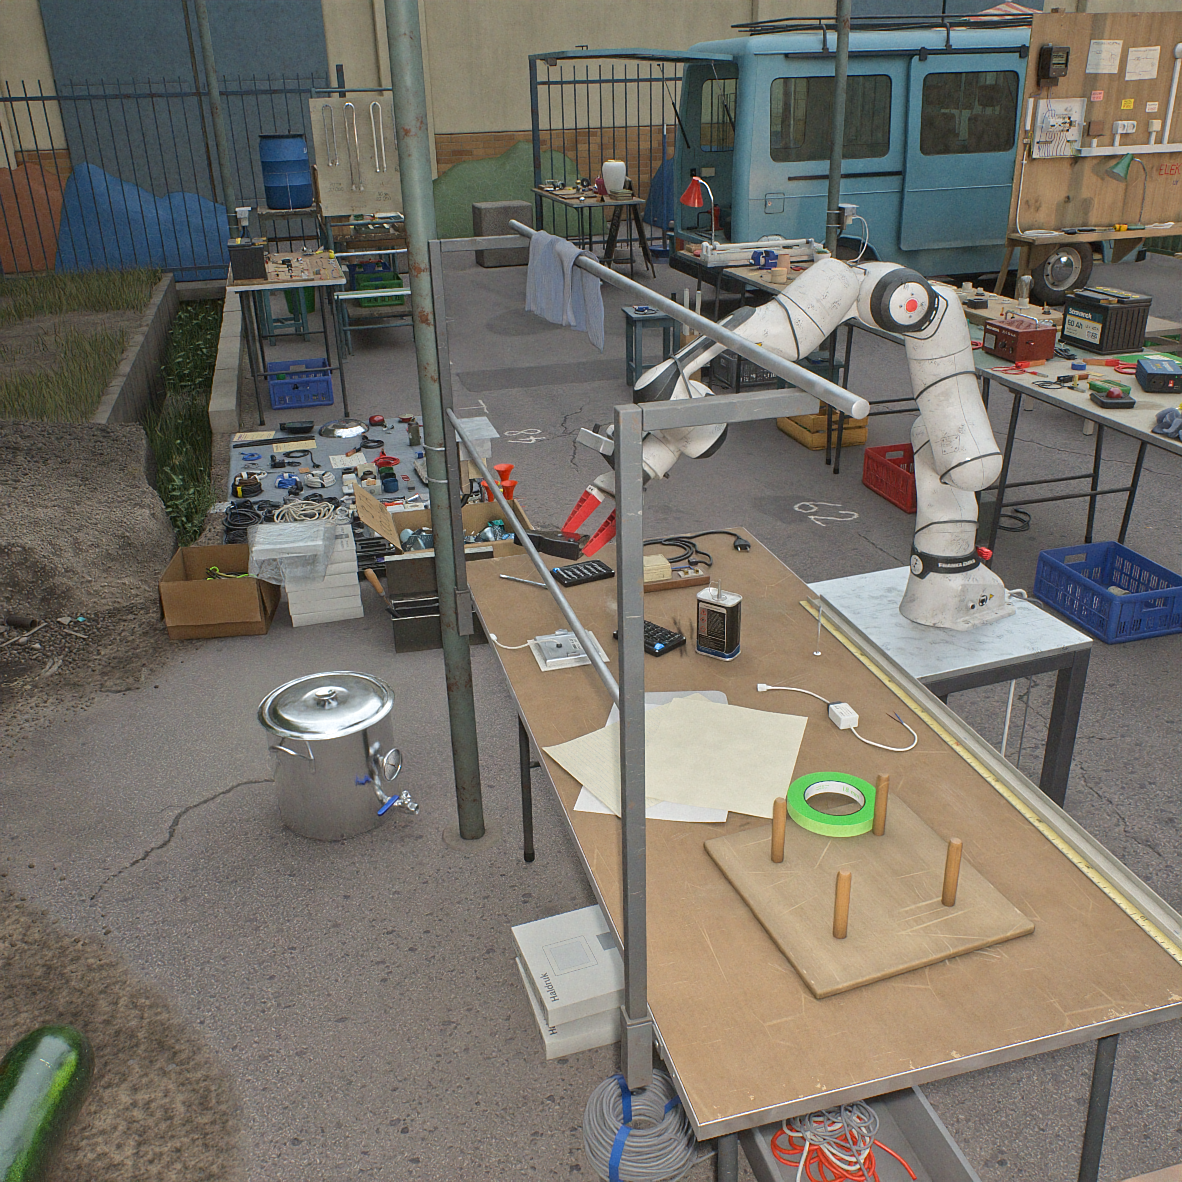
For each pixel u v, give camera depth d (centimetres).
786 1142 192.7
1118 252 673.8
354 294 727.7
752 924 133.8
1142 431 311.7
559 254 169.3
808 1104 111.4
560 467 532.1
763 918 133.0
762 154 748.4
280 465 541.9
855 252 794.7
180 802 290.3
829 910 133.9
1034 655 206.1
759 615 210.0
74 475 455.0
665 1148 185.4
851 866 141.2
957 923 131.3
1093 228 651.3
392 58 202.3
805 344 190.6
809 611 210.3
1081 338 402.5
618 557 99.0
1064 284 852.2
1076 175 652.6
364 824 274.6
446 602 246.1
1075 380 354.5
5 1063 194.0
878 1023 119.4
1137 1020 120.1
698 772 162.4
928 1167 185.8
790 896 136.4
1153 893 134.9
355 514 470.7
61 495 429.0
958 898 135.2
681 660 194.7
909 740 169.5
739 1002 122.6
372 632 377.3
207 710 332.9
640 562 98.5
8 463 461.2
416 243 214.8
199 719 328.2
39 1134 183.7
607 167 952.3
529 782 253.6
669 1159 185.0
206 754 310.8
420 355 224.2
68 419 570.6
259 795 292.1
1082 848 142.8
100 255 1053.7
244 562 399.1
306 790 267.8
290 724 264.0
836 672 189.3
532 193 1285.9
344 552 377.3
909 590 219.6
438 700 334.5
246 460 553.9
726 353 677.7
